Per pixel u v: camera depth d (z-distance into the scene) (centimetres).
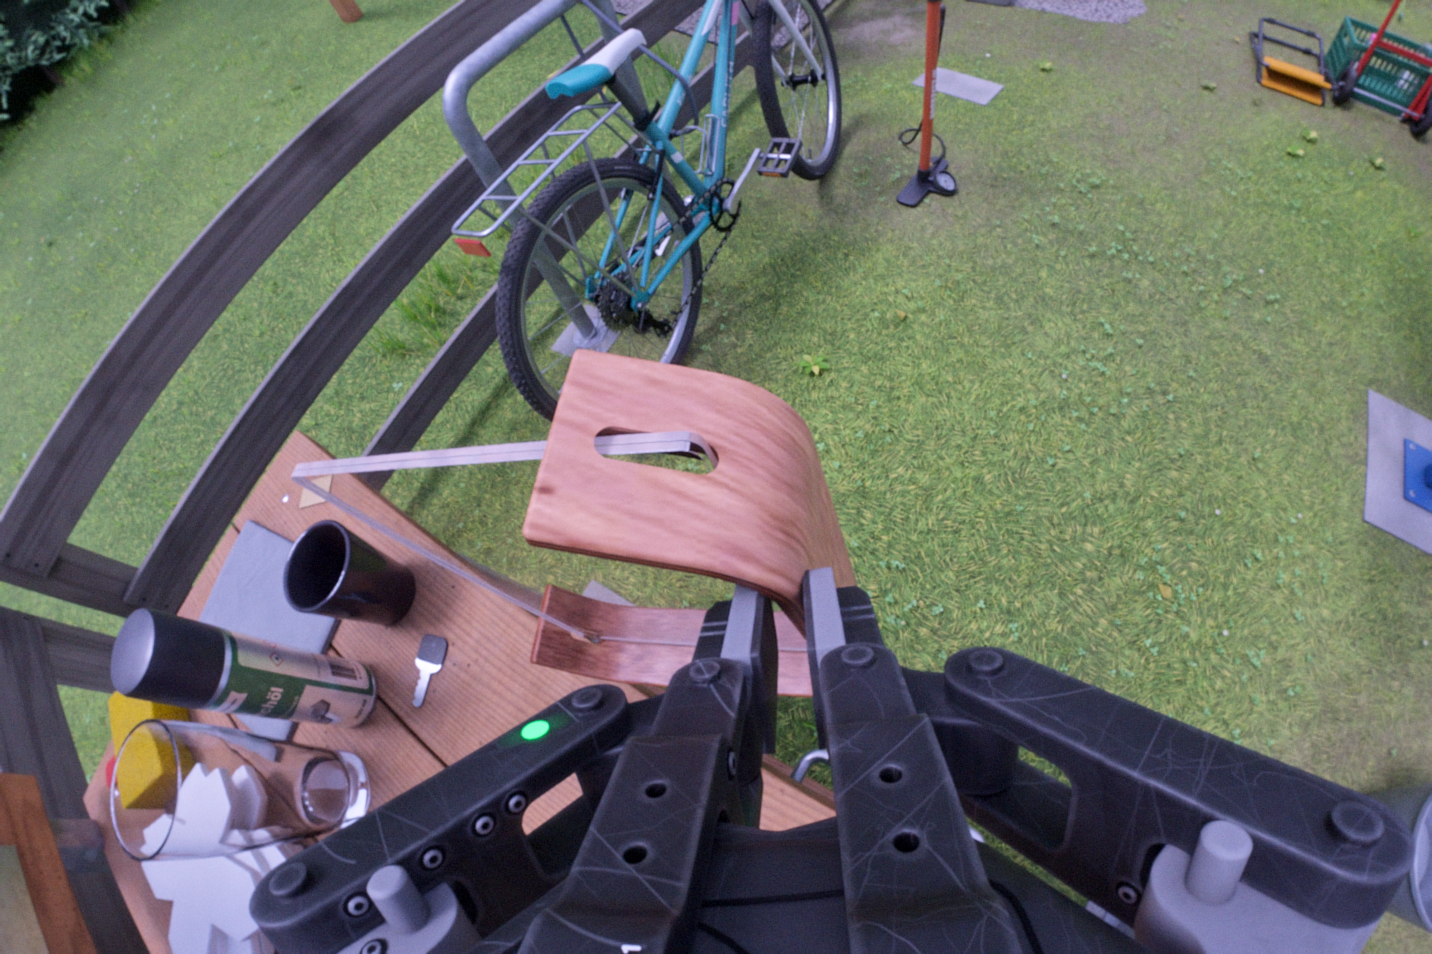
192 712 40.4
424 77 100.1
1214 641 90.6
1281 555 91.1
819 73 138.7
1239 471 101.9
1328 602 86.3
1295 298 114.0
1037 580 104.4
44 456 67.1
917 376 128.9
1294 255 118.9
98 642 80.1
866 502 119.2
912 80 180.3
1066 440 114.5
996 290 134.2
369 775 34.8
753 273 153.1
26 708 52.3
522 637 36.8
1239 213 128.3
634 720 8.7
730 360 141.1
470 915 6.4
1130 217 135.4
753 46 120.5
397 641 38.7
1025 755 92.1
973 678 7.3
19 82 211.0
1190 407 110.3
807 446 13.4
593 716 8.1
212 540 101.4
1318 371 105.1
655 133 107.1
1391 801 59.3
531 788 7.0
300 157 87.5
